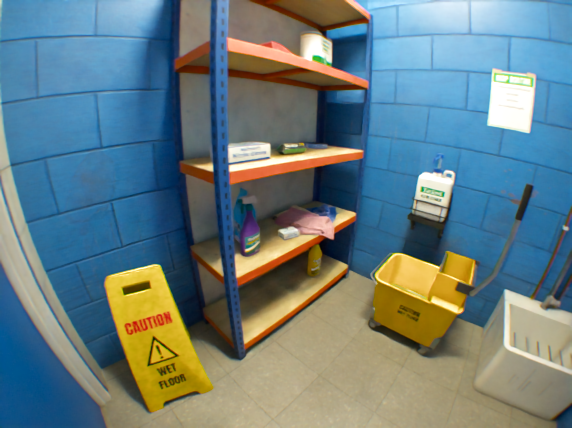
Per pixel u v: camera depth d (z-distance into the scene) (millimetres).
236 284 886
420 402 771
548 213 776
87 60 587
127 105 741
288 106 1315
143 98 775
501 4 658
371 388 877
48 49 480
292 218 1330
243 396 857
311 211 1479
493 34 748
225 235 788
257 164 857
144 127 812
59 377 483
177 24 755
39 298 505
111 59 643
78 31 527
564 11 453
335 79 1195
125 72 695
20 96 466
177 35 773
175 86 843
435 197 1097
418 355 1014
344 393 867
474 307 1135
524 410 565
